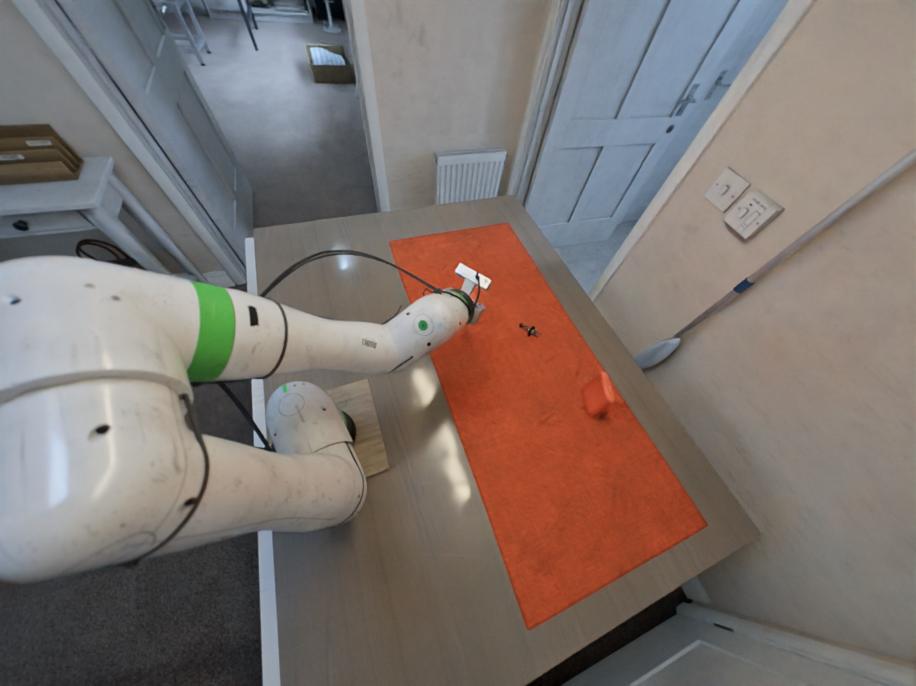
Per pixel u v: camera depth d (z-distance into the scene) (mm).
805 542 902
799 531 909
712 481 898
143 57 1384
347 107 3337
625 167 2045
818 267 739
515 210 1479
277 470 368
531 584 722
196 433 278
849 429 756
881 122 611
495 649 658
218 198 1793
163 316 307
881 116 610
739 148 827
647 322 1235
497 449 876
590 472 871
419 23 1256
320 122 3113
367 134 1545
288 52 3895
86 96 1128
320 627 645
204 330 336
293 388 635
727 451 1053
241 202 2124
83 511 192
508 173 1969
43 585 1164
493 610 690
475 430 897
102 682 1058
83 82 1090
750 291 879
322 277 1132
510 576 725
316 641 634
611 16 1336
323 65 3437
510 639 668
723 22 1494
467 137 1695
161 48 1546
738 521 849
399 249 1252
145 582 1197
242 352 373
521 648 663
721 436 1060
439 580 707
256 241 1188
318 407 632
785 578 978
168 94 1492
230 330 358
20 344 224
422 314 575
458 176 1764
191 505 251
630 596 732
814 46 668
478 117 1629
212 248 1720
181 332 319
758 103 772
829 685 780
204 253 1743
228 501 287
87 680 1057
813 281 753
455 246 1298
